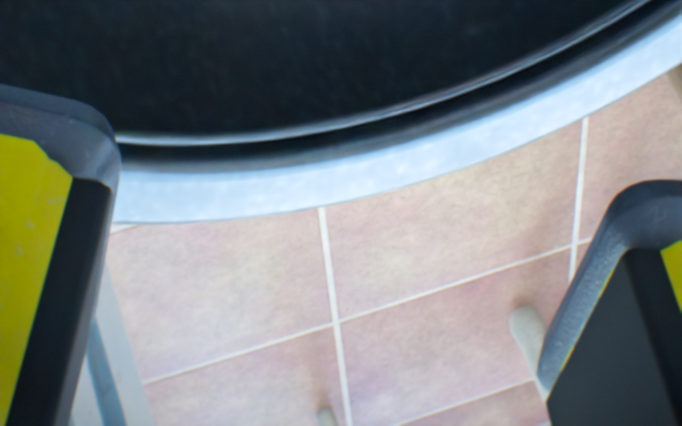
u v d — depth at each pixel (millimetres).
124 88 247
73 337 94
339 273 2116
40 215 98
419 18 268
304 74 261
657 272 108
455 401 2495
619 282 110
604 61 258
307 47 264
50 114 103
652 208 111
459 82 260
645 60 261
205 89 254
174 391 2195
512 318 2343
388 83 261
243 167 247
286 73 260
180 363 2148
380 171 259
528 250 2236
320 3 269
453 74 261
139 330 2057
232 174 247
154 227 1909
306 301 2139
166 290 2012
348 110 257
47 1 248
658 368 103
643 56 260
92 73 245
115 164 105
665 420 101
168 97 250
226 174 246
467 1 269
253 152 249
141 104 246
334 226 2033
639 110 2076
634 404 106
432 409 2489
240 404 2280
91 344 627
